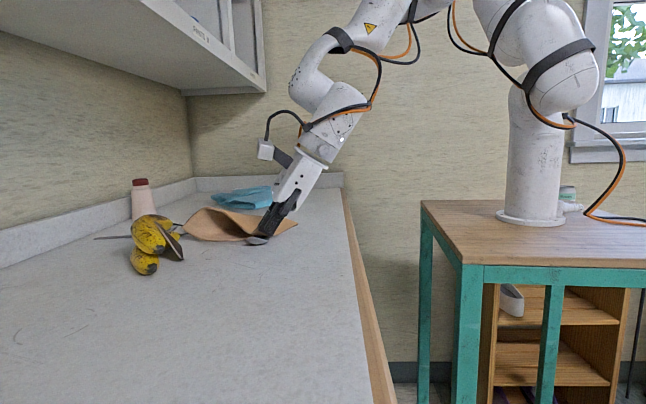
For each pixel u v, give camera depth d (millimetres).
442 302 1394
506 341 1284
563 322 1026
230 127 1302
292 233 684
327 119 562
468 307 527
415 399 1371
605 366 1074
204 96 1284
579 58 537
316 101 616
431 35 1204
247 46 1208
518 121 663
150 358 299
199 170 1340
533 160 643
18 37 604
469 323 531
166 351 308
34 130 631
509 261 502
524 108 649
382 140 1282
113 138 858
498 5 609
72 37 621
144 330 345
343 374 269
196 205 1043
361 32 602
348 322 344
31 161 623
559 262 490
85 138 761
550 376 965
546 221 646
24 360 303
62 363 296
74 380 274
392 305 1407
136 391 259
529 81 576
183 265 527
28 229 591
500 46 618
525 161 653
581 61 537
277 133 1297
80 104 749
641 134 1289
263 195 1039
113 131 859
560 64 542
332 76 1247
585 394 1166
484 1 620
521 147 656
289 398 246
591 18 1153
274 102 1275
